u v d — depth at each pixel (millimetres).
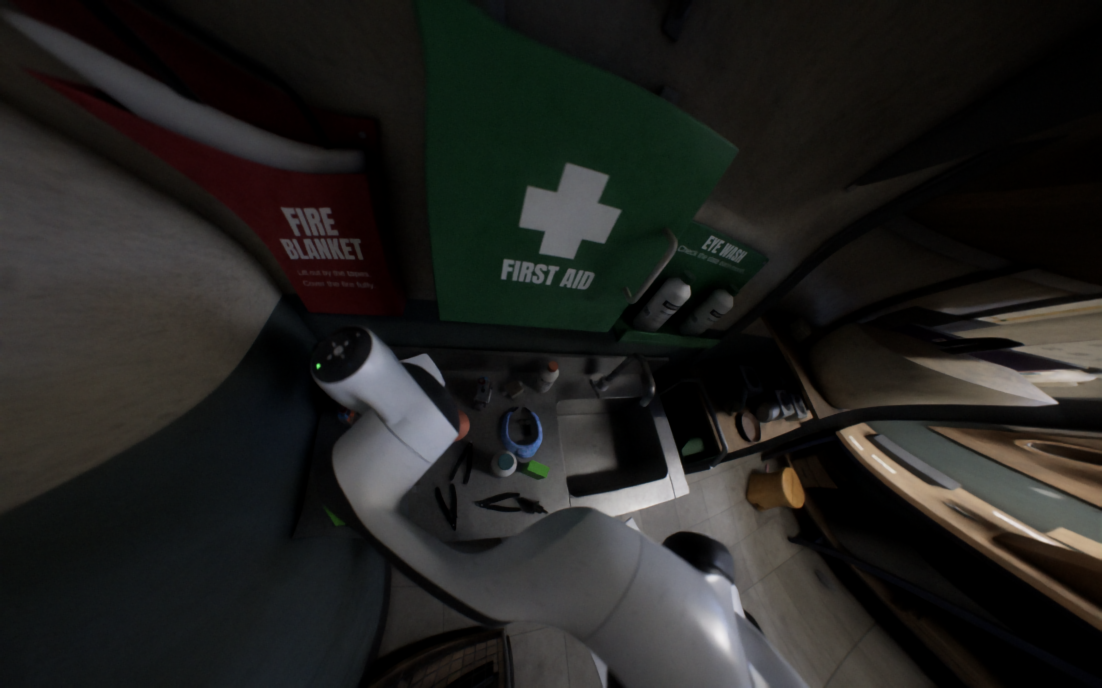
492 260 296
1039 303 952
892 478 1178
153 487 256
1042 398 390
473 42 117
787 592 1313
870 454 1271
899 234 453
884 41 226
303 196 233
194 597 304
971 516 1162
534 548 157
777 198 360
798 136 270
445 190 213
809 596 1345
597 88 149
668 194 240
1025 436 1223
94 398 227
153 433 249
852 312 833
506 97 151
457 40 115
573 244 290
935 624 1295
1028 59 274
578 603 126
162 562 275
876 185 350
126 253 234
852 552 1434
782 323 711
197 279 265
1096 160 409
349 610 582
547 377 731
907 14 219
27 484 220
